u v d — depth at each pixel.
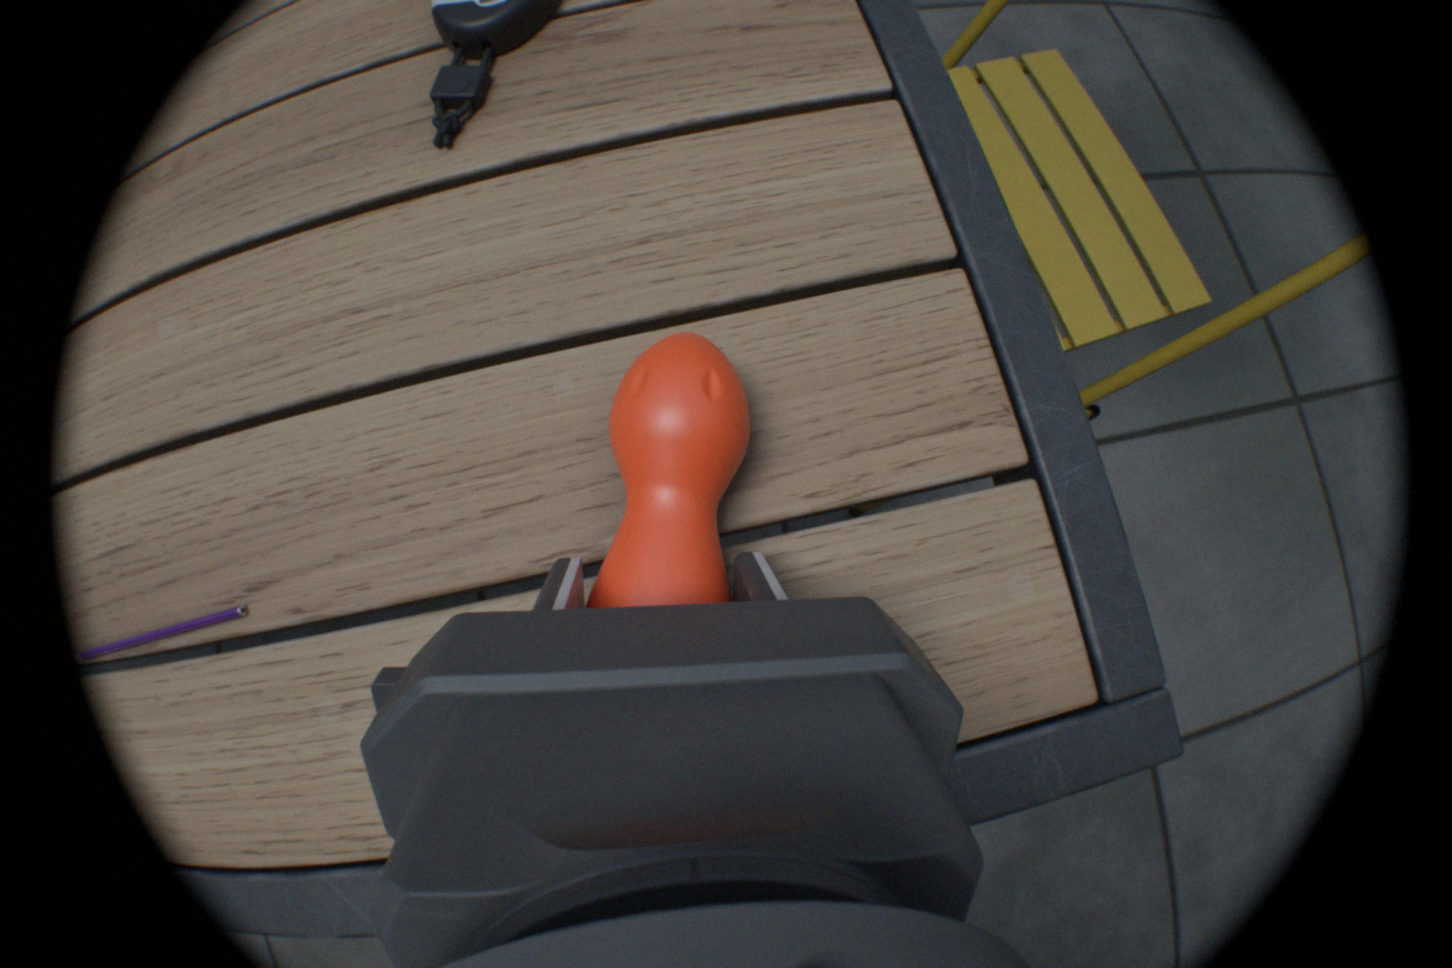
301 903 0.194
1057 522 0.221
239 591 0.220
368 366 0.239
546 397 0.234
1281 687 0.879
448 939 0.068
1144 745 0.202
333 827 0.201
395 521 0.225
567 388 0.235
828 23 0.272
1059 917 0.819
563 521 0.224
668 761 0.088
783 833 0.072
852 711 0.100
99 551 0.225
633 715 0.098
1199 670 0.890
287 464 0.231
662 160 0.257
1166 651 0.899
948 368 0.234
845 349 0.236
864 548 0.219
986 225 0.247
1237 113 1.125
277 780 0.204
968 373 0.233
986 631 0.212
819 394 0.233
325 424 0.234
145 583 0.221
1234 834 0.831
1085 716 0.206
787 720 0.098
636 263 0.246
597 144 0.262
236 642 0.927
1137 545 0.936
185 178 0.265
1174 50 1.162
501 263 0.248
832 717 0.099
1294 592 0.911
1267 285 1.032
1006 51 1.153
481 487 0.227
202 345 0.244
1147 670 0.208
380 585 0.220
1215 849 0.828
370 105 0.269
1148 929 0.807
